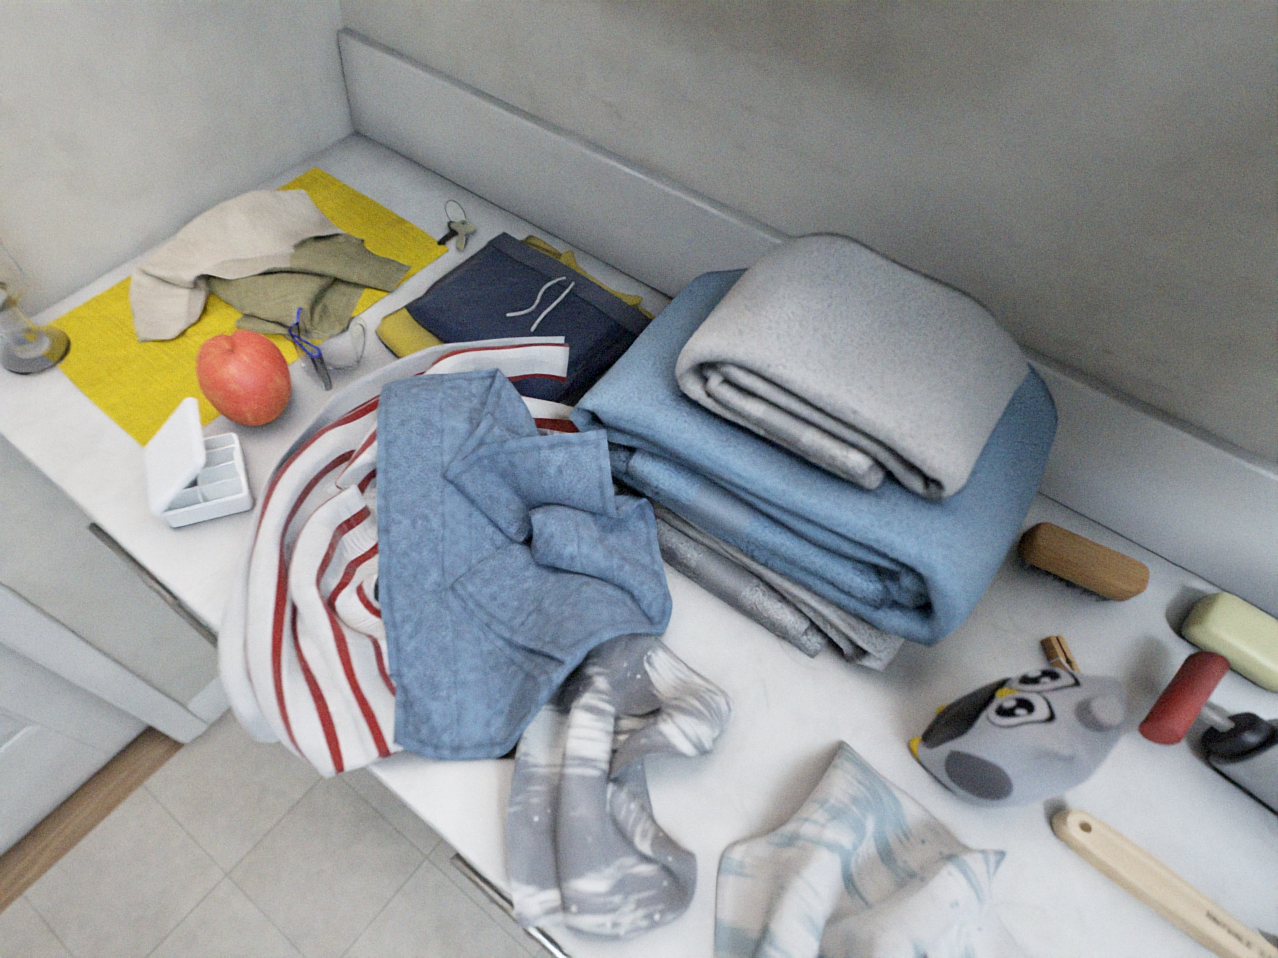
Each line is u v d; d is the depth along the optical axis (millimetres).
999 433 430
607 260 701
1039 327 503
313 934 1233
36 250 636
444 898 1264
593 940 412
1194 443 475
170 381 619
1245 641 484
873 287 417
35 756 1180
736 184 575
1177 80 375
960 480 371
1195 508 504
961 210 483
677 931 415
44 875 1273
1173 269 431
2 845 1259
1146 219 423
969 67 427
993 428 428
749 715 480
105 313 660
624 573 471
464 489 501
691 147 578
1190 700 450
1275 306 412
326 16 714
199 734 1400
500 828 442
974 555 394
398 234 722
